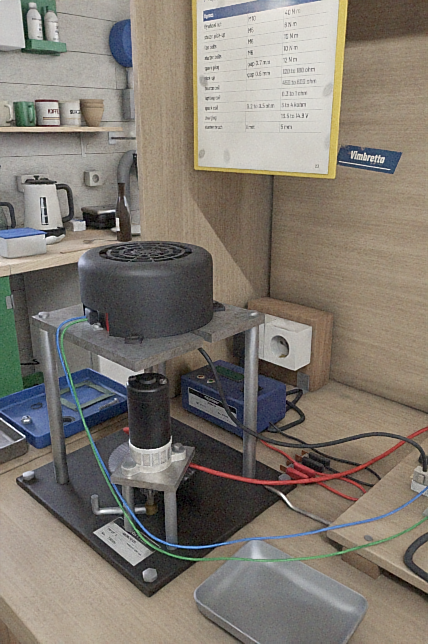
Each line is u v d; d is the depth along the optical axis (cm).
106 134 265.4
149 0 71.3
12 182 237.3
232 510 62.9
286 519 62.9
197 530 59.8
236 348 93.6
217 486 67.1
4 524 62.2
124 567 54.7
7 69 224.9
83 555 57.7
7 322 187.1
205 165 75.5
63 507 63.4
